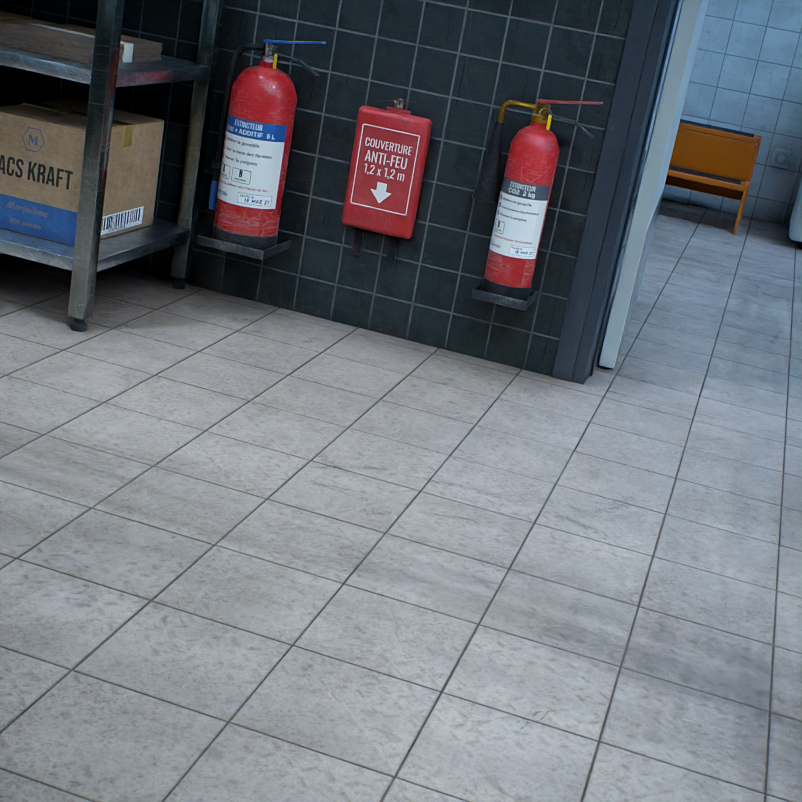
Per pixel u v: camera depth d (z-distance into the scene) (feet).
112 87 8.948
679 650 6.432
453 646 6.077
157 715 5.151
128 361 9.034
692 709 5.915
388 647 5.964
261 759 4.998
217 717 5.215
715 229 18.819
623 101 9.736
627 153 9.835
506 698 5.725
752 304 14.396
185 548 6.539
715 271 15.826
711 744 5.663
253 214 10.264
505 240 9.858
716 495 8.564
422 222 10.442
